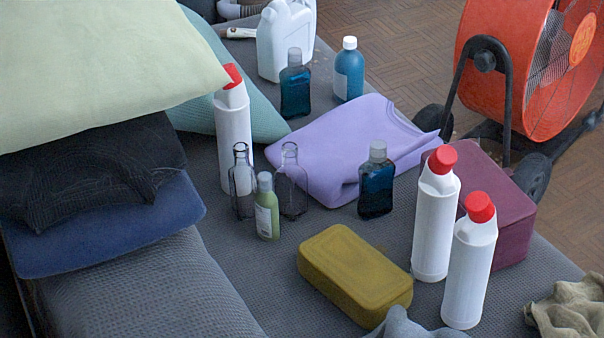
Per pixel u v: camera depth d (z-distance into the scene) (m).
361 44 2.942
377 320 1.195
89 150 0.826
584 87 2.480
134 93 0.759
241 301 0.795
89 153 0.823
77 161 0.812
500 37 2.010
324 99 1.798
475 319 1.217
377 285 1.222
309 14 1.865
